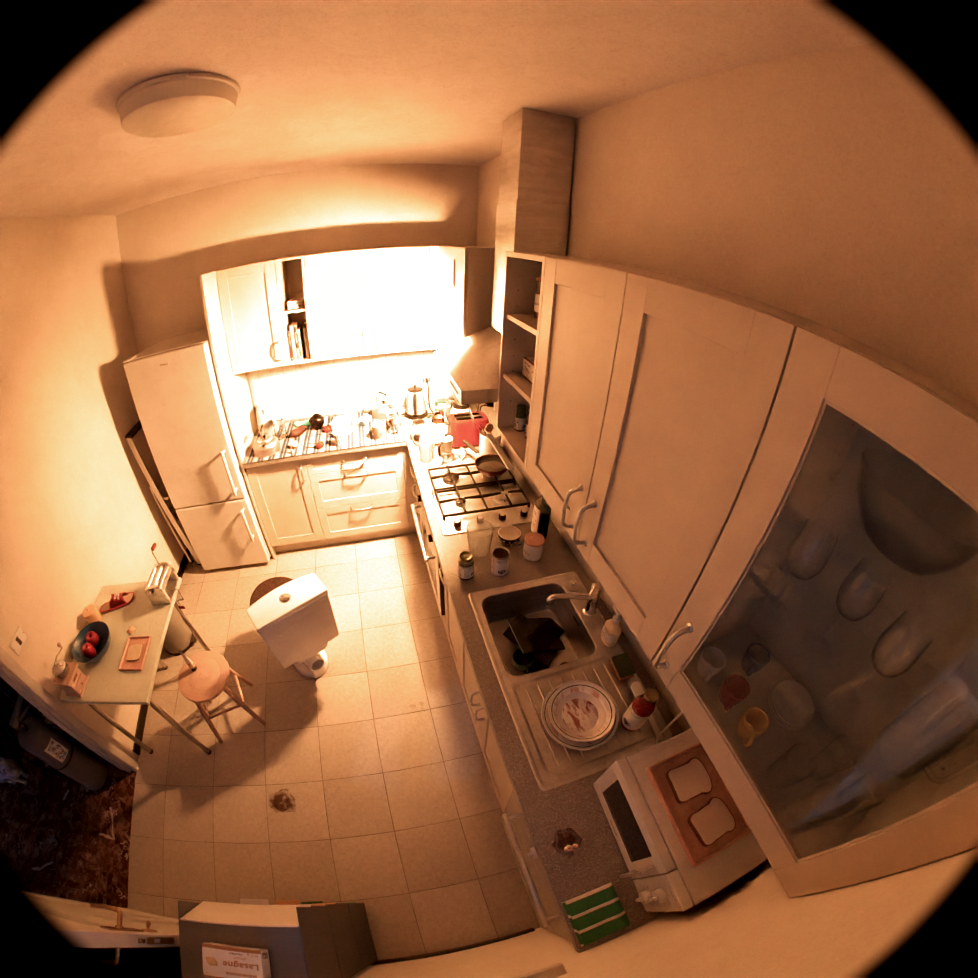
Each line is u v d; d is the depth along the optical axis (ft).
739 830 2.200
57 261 3.728
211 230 6.409
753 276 2.341
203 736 5.741
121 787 4.361
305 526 9.626
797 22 0.798
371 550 10.340
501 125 4.288
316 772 5.663
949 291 1.007
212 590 8.714
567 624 5.567
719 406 1.837
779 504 1.535
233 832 4.439
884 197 1.146
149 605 5.284
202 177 4.874
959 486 0.712
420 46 1.951
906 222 1.090
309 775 5.595
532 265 4.268
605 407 2.865
